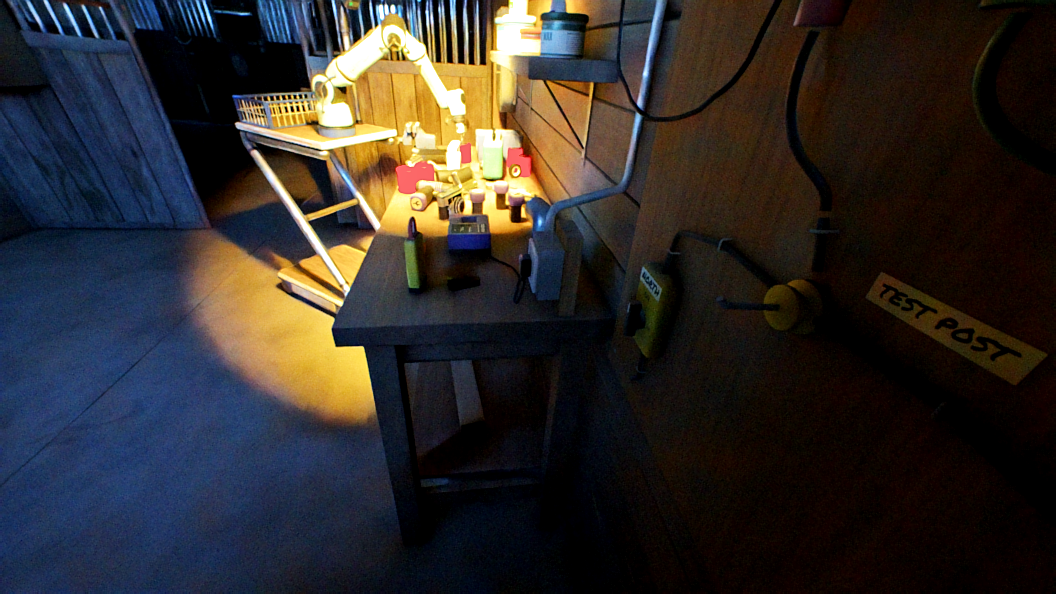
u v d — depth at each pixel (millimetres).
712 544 496
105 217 3093
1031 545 221
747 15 415
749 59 370
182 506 1345
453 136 3090
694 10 508
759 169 401
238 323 2197
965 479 245
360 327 773
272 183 2032
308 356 1996
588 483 1087
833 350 325
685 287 542
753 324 414
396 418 963
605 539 957
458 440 1318
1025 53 219
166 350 1987
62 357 1918
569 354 925
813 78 339
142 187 3012
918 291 264
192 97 6662
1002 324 227
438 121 3023
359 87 2843
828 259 327
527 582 1195
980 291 235
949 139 248
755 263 409
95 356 1932
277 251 2953
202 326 2160
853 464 311
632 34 738
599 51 919
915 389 259
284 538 1270
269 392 1783
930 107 257
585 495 1119
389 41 1588
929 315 259
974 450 240
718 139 465
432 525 1323
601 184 924
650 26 667
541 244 765
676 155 558
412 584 1178
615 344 809
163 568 1193
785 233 370
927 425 262
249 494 1386
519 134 1966
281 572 1191
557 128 1352
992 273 230
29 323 2121
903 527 279
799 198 354
